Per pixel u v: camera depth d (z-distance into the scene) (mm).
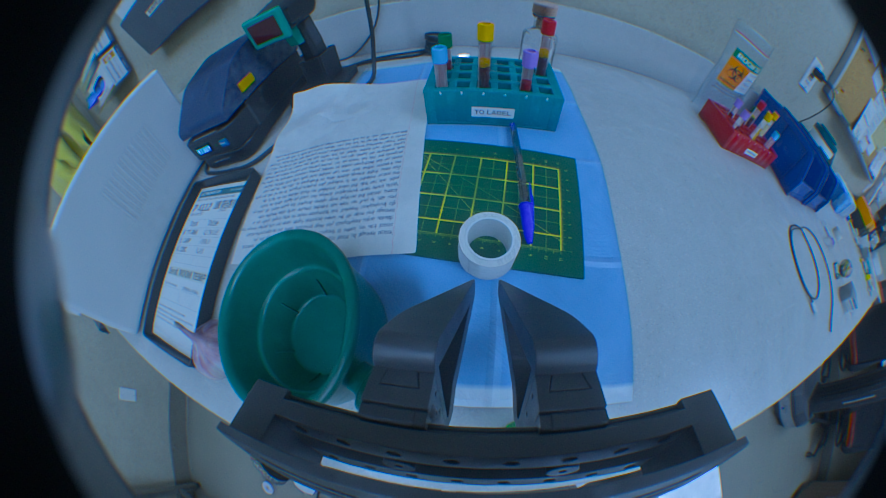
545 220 211
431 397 64
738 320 171
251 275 138
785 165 247
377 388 64
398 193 223
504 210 215
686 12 217
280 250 144
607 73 352
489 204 218
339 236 209
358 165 244
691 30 247
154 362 144
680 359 163
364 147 255
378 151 251
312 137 271
